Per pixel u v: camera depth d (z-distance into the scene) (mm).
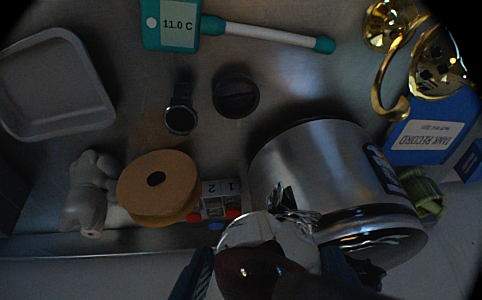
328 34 292
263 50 306
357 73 338
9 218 405
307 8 266
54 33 236
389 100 378
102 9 249
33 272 608
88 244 620
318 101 375
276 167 350
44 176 462
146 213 347
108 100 314
